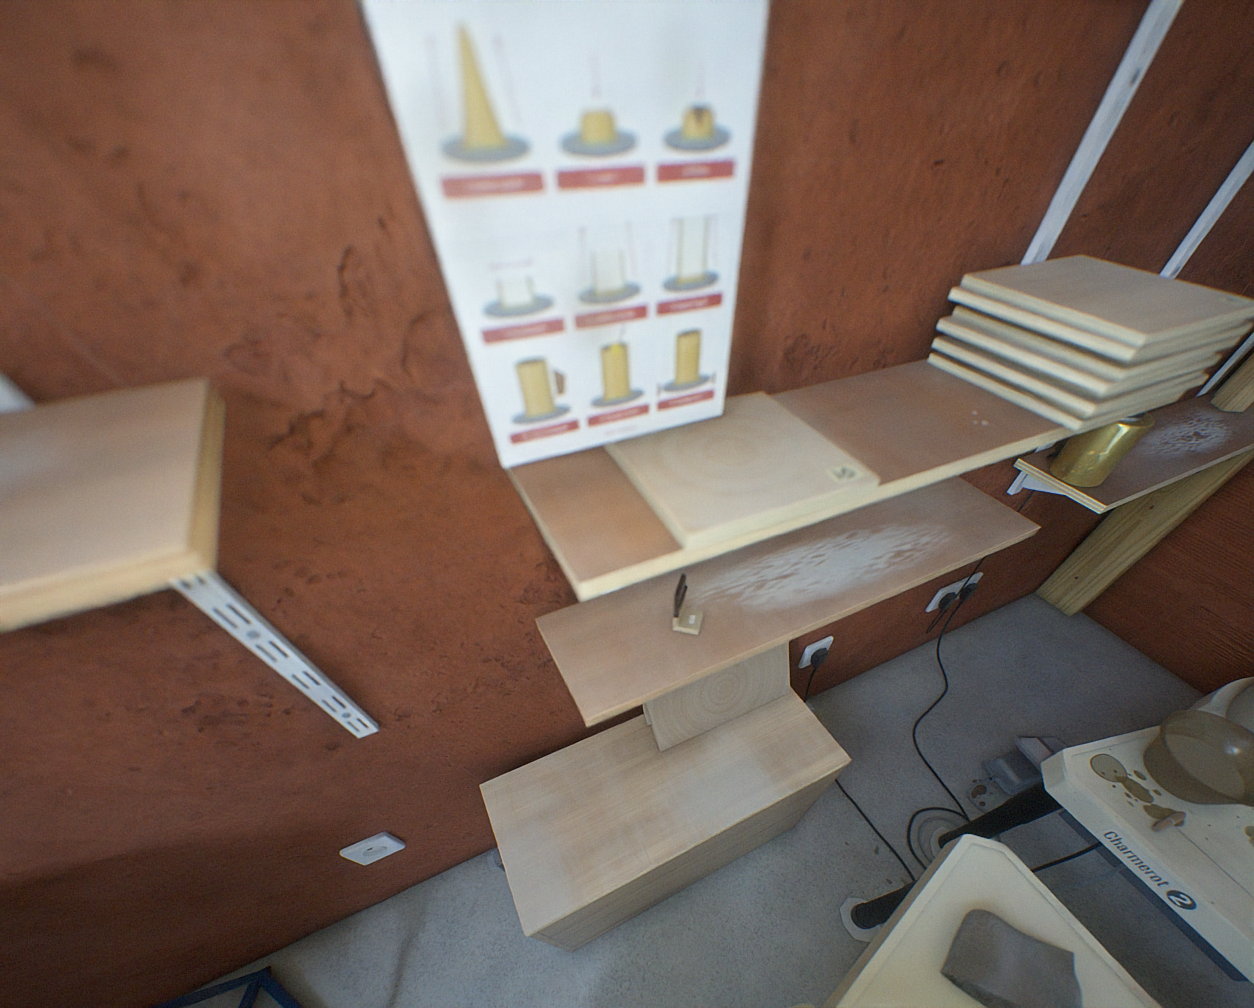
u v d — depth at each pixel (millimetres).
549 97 224
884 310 493
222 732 507
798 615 574
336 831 740
